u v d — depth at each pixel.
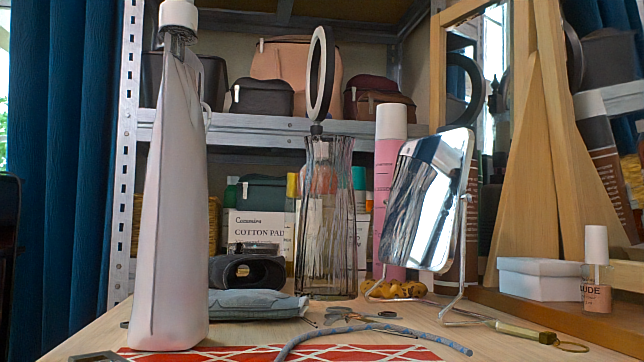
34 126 1.270
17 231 1.116
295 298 0.530
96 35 1.262
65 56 1.254
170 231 0.361
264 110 1.124
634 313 0.477
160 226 0.357
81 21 1.353
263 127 1.081
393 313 0.520
